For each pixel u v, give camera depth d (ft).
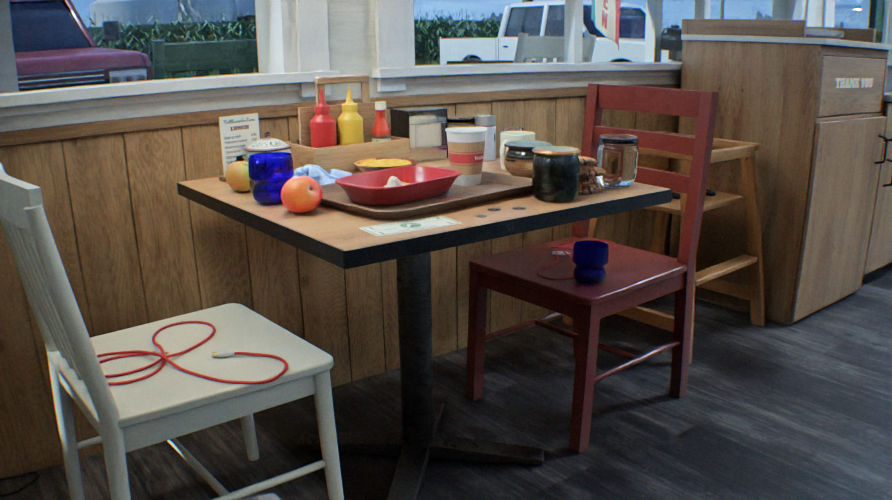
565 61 8.348
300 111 5.518
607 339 8.248
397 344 7.531
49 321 4.194
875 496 5.077
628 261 6.405
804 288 8.384
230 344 4.726
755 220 8.097
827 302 8.922
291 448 6.066
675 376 6.760
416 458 5.634
